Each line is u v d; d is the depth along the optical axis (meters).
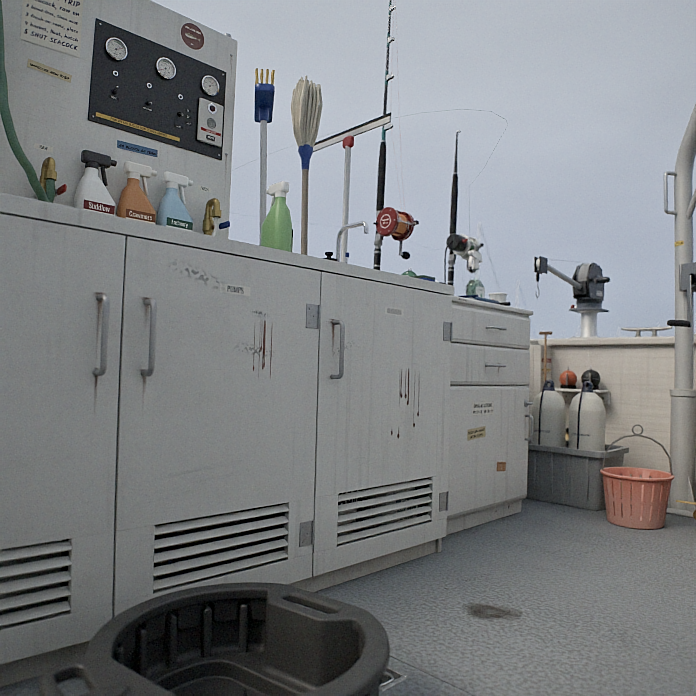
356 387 1.558
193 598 1.045
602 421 2.583
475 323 2.115
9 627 0.962
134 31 1.603
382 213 2.449
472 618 1.343
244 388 1.306
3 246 0.961
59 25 1.457
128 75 1.588
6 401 0.964
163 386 1.168
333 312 1.501
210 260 1.247
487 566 1.718
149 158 1.638
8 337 0.967
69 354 1.038
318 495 1.460
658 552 1.870
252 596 1.084
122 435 1.107
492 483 2.192
